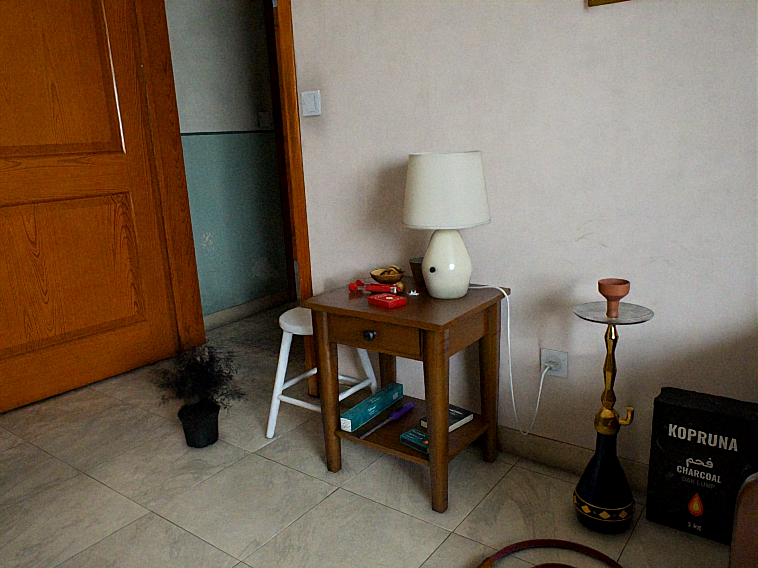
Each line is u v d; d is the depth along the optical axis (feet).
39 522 5.839
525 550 5.124
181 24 10.417
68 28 8.305
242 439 7.263
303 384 8.789
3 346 8.196
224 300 11.815
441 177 5.386
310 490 6.147
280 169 12.580
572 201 5.655
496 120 5.924
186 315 10.411
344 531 5.485
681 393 5.255
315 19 6.959
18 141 8.022
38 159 8.222
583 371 5.962
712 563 4.869
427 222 5.473
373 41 6.561
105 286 9.140
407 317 5.316
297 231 7.825
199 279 11.285
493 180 6.083
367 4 6.503
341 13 6.728
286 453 6.889
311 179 7.540
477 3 5.778
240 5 11.372
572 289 5.844
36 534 5.658
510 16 5.618
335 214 7.432
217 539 5.461
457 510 5.707
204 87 10.926
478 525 5.478
